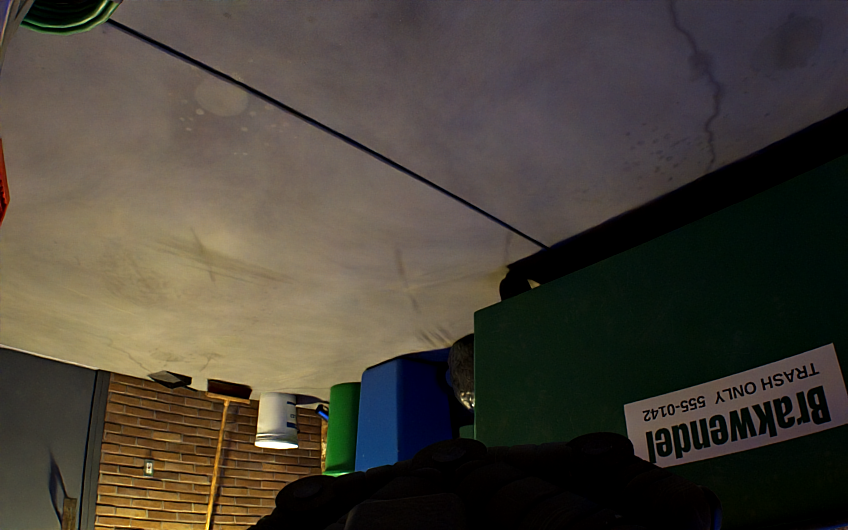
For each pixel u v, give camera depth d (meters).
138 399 3.189
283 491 0.116
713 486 1.150
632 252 1.578
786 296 1.178
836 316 1.063
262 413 3.560
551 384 1.630
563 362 1.628
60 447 2.712
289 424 3.550
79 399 2.912
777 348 1.154
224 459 3.463
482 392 1.824
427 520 0.055
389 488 0.108
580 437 0.114
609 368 1.501
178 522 3.046
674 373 1.344
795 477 1.009
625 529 0.078
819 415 1.019
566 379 1.597
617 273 1.594
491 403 1.777
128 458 2.987
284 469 3.769
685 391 1.301
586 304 1.641
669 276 1.457
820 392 1.035
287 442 3.467
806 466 1.000
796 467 1.016
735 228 1.345
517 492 0.096
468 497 0.102
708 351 1.293
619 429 1.405
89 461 2.802
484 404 1.798
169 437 3.242
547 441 1.563
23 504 2.416
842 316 1.052
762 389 1.147
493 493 0.099
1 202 1.366
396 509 0.058
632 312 1.509
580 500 0.090
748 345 1.215
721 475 1.146
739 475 1.112
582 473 0.101
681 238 1.466
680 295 1.411
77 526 2.592
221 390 3.294
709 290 1.349
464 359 2.611
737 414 1.173
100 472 2.823
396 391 2.807
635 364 1.443
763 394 1.141
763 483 1.061
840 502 0.909
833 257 1.110
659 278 1.479
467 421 3.119
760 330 1.203
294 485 0.118
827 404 1.013
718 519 0.083
